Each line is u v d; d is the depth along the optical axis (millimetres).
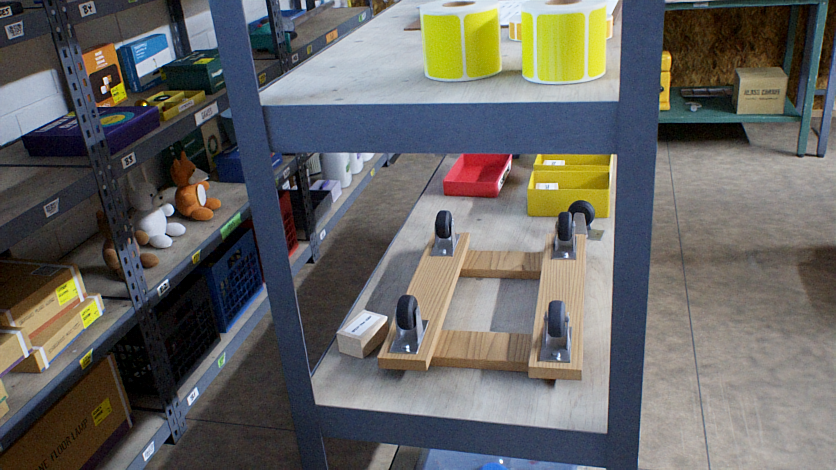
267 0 2956
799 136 4026
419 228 1487
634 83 712
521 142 770
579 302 1122
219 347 2687
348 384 1048
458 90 819
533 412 961
